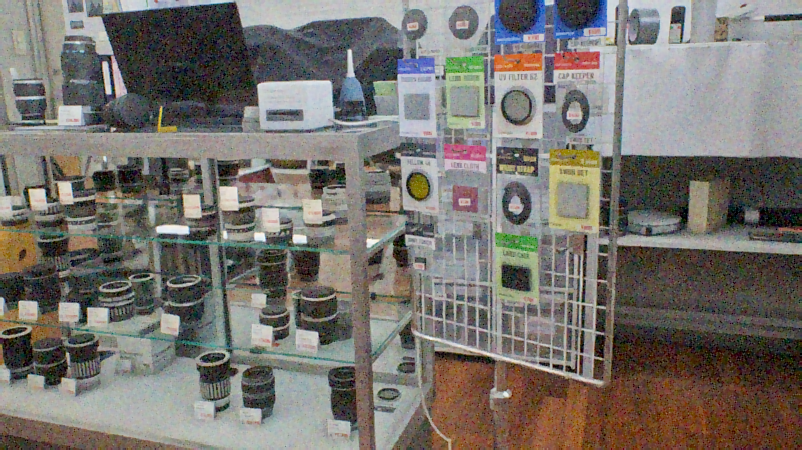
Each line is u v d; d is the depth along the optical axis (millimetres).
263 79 2359
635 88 1902
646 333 2488
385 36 2316
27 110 1798
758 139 1808
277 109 1205
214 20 1291
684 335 2445
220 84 1361
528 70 1038
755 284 2329
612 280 1052
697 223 2065
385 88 1441
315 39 2473
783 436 1836
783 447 1783
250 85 1332
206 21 1300
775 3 2093
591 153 1006
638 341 2495
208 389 1547
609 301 1061
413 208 1222
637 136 1927
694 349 2411
